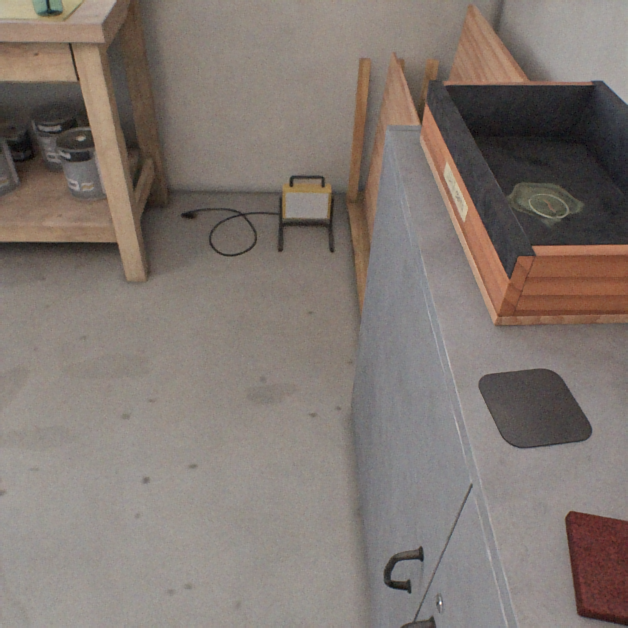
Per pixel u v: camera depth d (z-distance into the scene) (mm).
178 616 1335
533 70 1832
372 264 1303
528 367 691
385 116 2136
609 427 632
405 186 972
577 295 710
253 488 1569
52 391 1789
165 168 2529
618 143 943
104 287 2135
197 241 2343
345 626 1327
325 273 2216
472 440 616
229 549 1448
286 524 1498
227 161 2510
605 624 488
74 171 2021
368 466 1346
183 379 1833
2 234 2036
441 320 745
